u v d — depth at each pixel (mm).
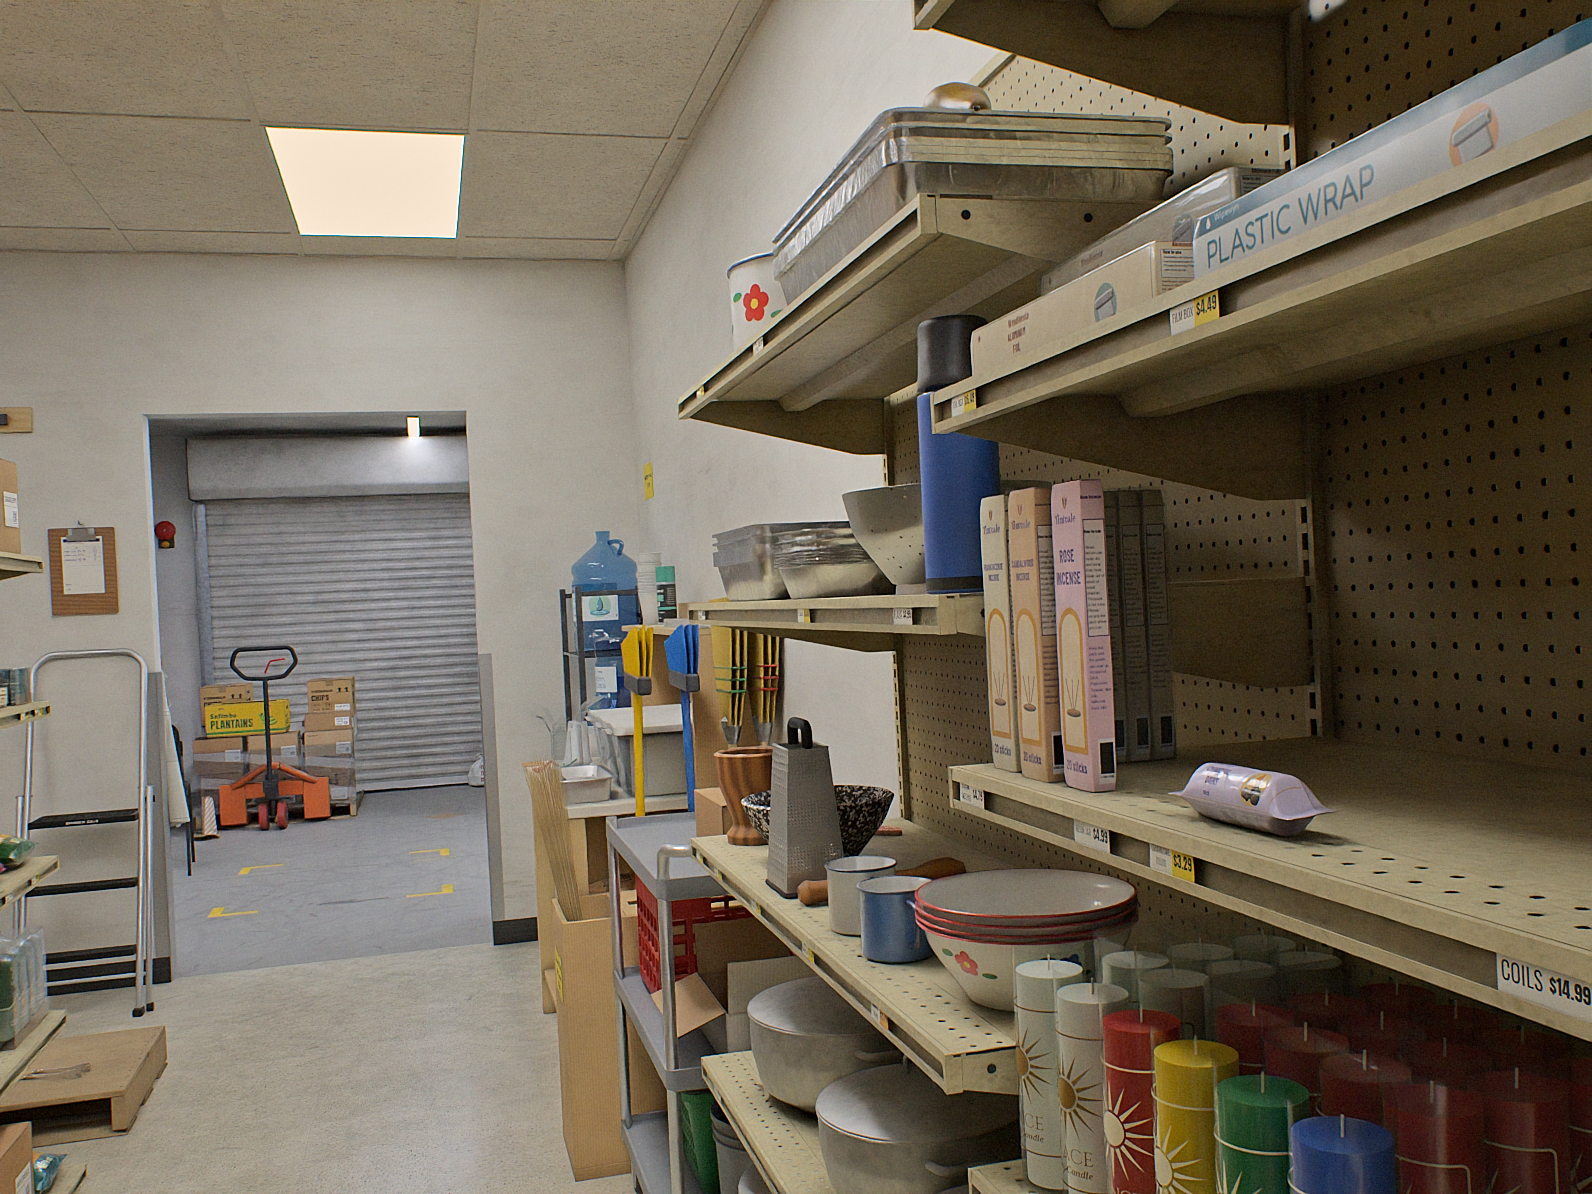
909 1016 1335
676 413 4850
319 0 3236
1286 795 816
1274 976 1047
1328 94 1274
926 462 1321
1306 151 1308
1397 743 1226
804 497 3292
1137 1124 1006
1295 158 1305
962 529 1301
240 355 5431
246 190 4631
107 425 5303
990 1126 1699
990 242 1237
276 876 7445
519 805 5703
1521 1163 845
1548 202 551
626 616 5825
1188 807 953
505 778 5689
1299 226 752
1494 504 1102
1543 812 863
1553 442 1042
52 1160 3072
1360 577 1263
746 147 3674
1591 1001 551
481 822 8978
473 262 5669
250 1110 3902
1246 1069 1012
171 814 5457
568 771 3960
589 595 5137
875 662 2832
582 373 5783
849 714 3025
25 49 3435
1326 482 1304
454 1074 4117
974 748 2182
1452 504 1146
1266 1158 857
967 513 1301
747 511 3872
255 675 10598
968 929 1305
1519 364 1070
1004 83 1952
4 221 4857
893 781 2758
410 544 10908
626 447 5830
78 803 5268
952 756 2276
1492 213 589
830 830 1901
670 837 3085
